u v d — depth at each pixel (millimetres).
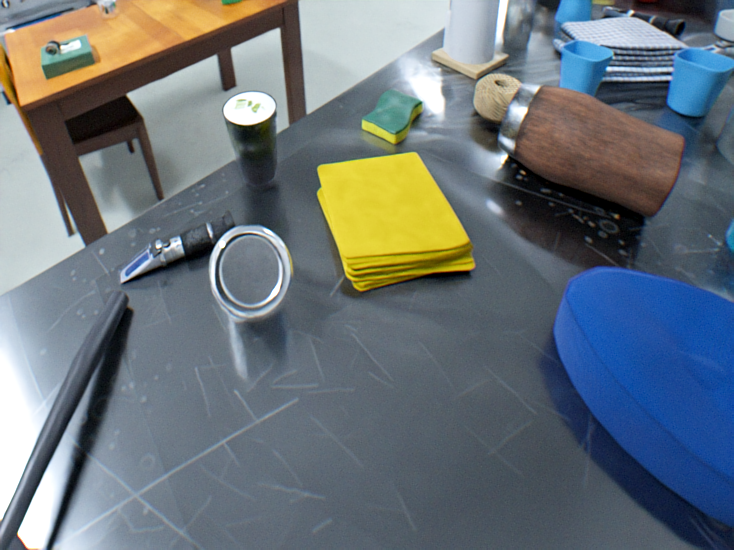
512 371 331
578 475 265
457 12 766
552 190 501
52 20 1706
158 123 2152
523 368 332
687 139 539
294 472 291
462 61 786
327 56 2607
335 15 3202
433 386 331
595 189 442
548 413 300
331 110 731
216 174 616
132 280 464
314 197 551
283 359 368
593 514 246
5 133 2212
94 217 1304
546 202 486
